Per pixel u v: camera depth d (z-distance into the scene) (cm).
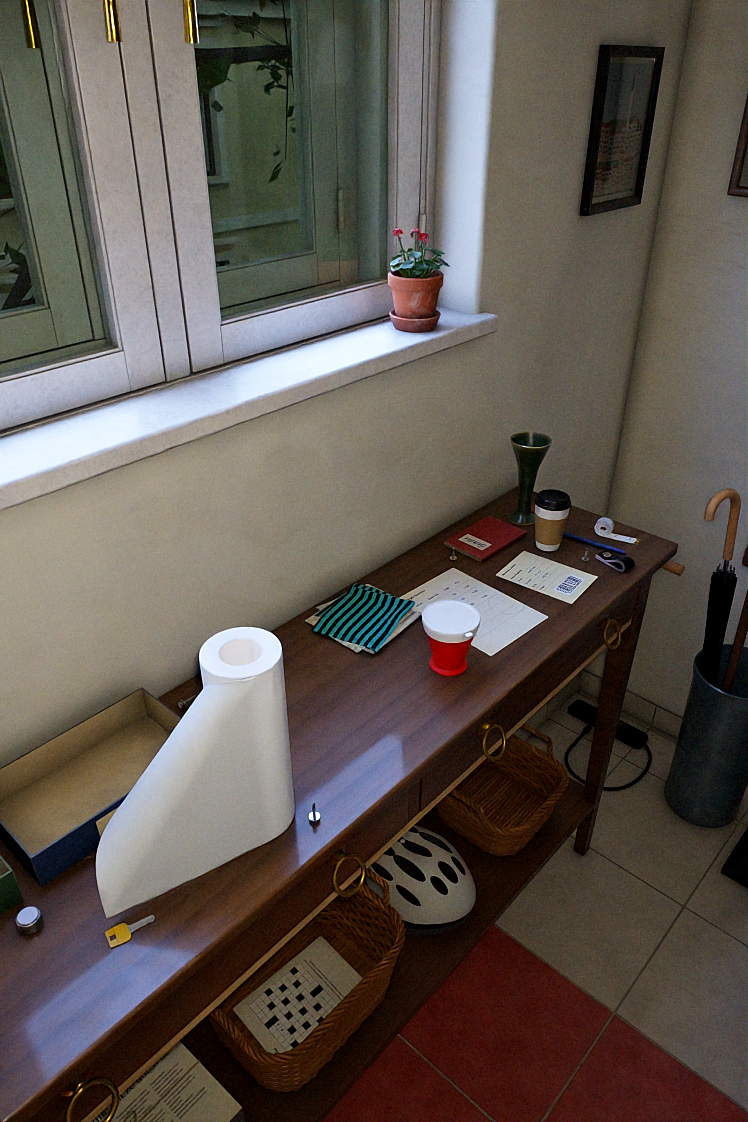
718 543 199.0
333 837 94.3
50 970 80.2
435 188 135.8
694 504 199.2
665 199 175.4
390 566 145.0
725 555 178.3
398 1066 155.0
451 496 155.4
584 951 175.3
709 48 158.3
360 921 152.1
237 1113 121.2
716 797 197.7
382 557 145.4
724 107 160.6
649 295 186.2
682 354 186.5
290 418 115.7
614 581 141.0
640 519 211.4
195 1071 126.1
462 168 130.8
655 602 218.3
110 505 98.1
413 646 125.2
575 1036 159.8
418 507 148.3
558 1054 156.9
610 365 186.7
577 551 149.6
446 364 139.0
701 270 176.2
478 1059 156.1
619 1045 158.3
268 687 82.6
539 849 175.5
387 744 107.2
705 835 201.8
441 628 114.4
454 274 140.1
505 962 173.2
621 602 148.5
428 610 118.0
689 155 168.6
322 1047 131.6
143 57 91.9
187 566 111.1
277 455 116.4
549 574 142.8
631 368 195.9
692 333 183.0
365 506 136.3
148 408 102.1
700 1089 151.3
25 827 95.0
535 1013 163.8
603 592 138.0
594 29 136.4
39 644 97.6
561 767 180.2
